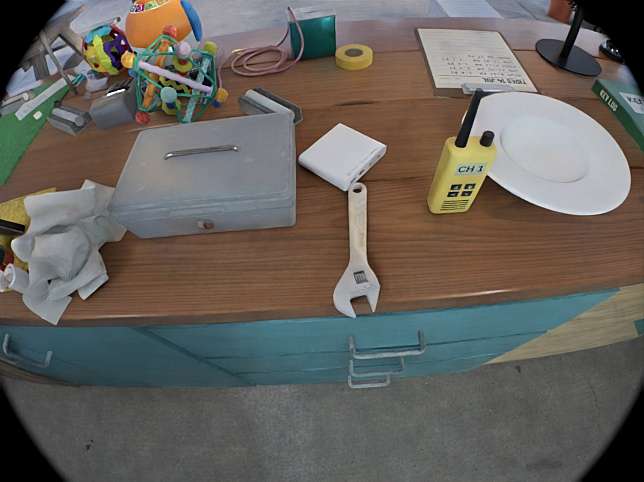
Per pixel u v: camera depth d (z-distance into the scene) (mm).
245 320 405
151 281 406
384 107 566
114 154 558
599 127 442
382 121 545
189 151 404
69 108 625
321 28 628
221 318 394
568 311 492
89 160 557
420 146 505
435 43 682
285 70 663
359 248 400
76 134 605
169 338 495
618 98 515
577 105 547
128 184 392
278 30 780
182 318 389
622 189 374
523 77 594
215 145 417
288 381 1001
